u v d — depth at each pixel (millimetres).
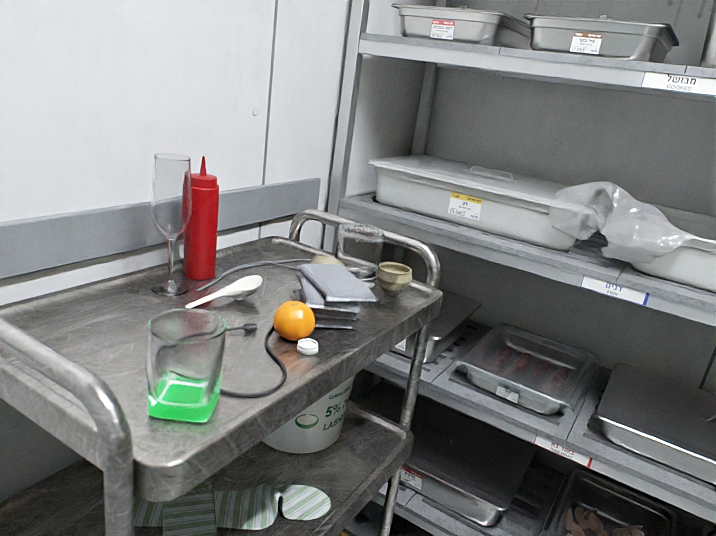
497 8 1528
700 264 1038
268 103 1122
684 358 1483
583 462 1189
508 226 1226
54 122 773
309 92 1223
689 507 1097
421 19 1204
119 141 865
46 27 728
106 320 778
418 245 1053
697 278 1048
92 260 887
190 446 541
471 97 1621
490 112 1602
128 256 944
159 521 861
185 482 533
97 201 864
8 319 745
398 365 1406
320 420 1031
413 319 924
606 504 1537
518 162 1593
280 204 1231
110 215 874
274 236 1211
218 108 1015
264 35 1059
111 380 646
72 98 784
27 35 712
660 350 1509
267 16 1051
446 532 1425
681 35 1325
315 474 1008
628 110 1418
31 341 538
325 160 1352
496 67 1096
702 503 1079
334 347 793
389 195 1348
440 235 1244
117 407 493
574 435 1220
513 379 1416
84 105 801
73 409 570
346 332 843
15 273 775
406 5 1201
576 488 1558
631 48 1014
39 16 717
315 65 1214
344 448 1088
